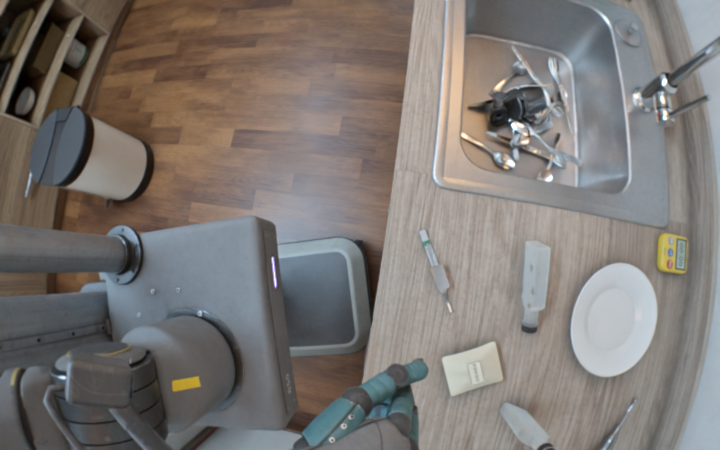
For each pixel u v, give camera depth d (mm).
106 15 1459
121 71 1608
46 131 1052
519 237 435
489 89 620
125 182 1330
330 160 1390
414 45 479
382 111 1387
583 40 530
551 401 404
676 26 384
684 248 380
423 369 182
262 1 1529
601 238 419
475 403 418
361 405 154
